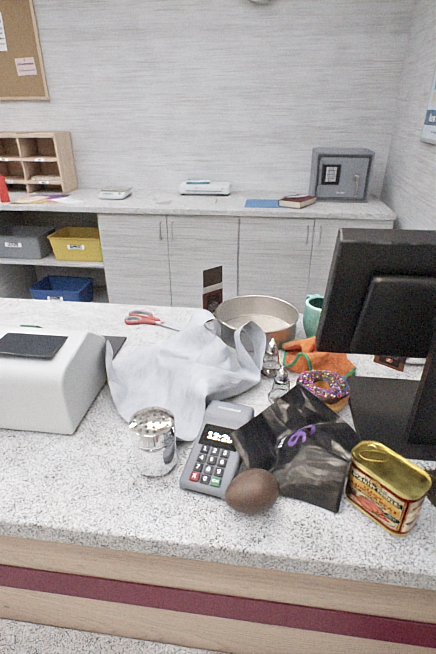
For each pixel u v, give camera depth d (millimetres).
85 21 2628
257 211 2409
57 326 1087
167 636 718
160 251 2627
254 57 2597
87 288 3097
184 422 741
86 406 761
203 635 700
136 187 3077
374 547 534
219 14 2518
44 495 609
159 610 682
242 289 2674
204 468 617
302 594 608
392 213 2327
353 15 2434
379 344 693
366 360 932
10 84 2849
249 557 536
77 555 639
